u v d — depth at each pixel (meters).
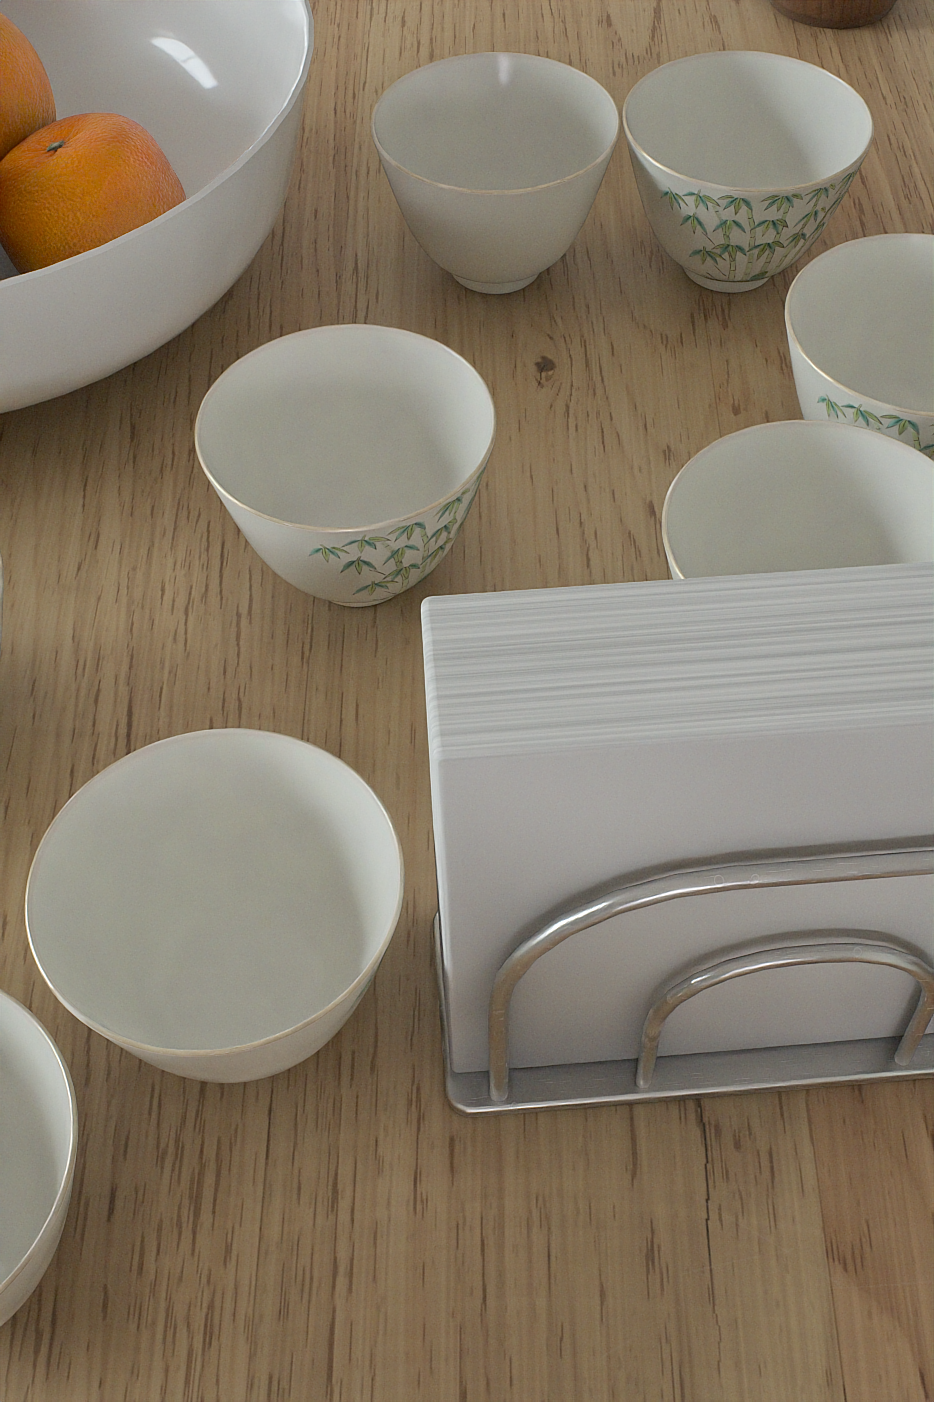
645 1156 0.353
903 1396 0.321
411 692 0.434
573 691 0.271
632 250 0.551
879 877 0.291
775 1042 0.361
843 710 0.268
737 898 0.307
